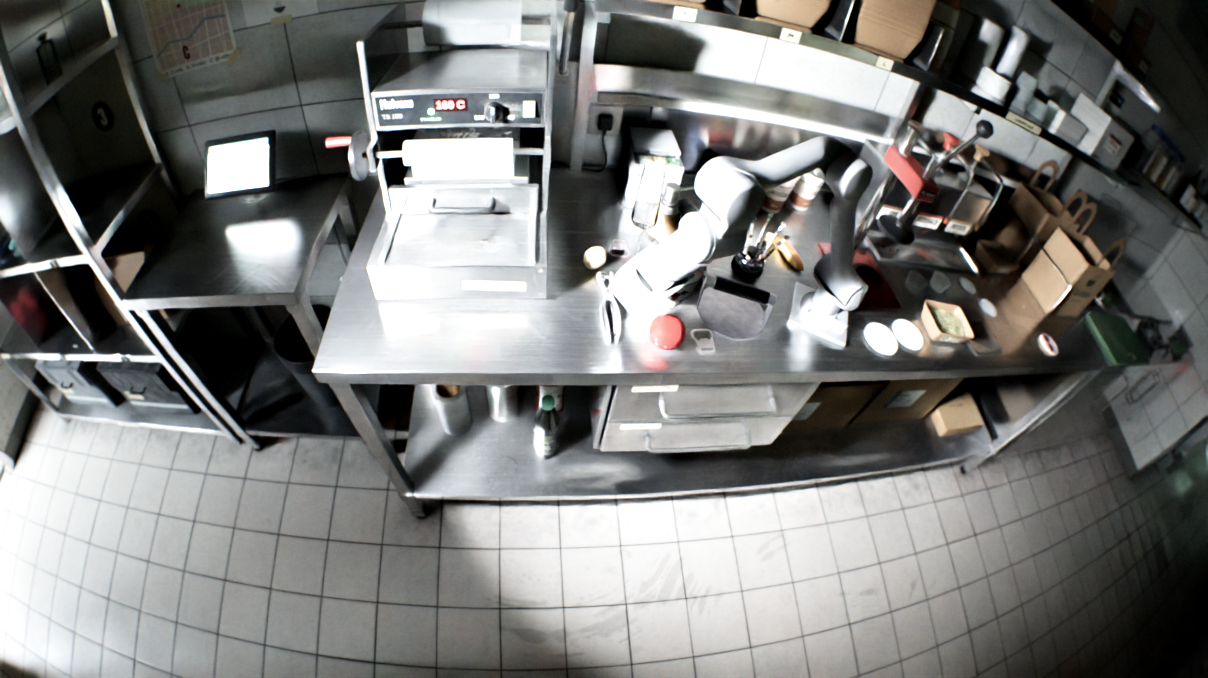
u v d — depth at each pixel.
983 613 1.399
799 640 1.375
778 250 1.147
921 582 1.499
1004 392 1.644
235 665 1.104
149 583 1.178
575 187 1.215
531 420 1.566
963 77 0.885
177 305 0.924
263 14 0.826
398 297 0.913
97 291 1.050
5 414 1.197
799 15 0.744
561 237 1.087
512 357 0.875
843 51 0.761
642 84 1.097
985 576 1.501
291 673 1.140
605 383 0.899
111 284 0.880
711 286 0.949
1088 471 1.844
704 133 1.216
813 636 1.383
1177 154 0.857
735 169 0.550
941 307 1.049
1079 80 0.932
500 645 1.317
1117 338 1.209
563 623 1.380
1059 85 0.972
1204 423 1.444
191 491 1.434
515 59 0.854
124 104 0.863
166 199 1.158
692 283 0.906
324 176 1.214
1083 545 1.558
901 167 0.891
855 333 1.003
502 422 1.551
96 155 0.948
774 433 1.161
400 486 1.304
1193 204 1.031
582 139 1.184
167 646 1.064
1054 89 0.990
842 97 1.139
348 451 1.648
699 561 1.540
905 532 1.631
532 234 0.921
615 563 1.516
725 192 0.545
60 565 1.070
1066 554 1.536
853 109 1.140
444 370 0.843
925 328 1.045
